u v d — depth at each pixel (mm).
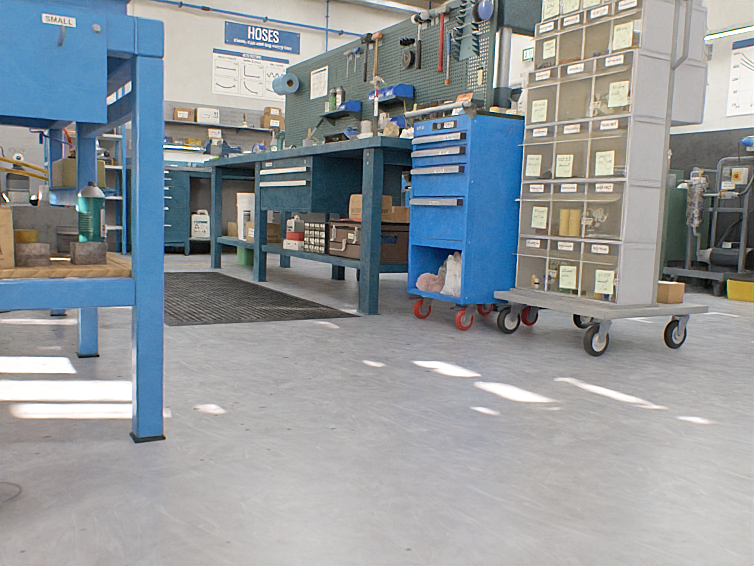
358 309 3718
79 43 1433
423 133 3417
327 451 1578
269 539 1152
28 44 1388
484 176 3157
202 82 7692
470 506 1310
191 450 1553
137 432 1588
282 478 1412
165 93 7513
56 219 2107
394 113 4674
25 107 1398
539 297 3045
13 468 1413
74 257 1656
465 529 1214
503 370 2460
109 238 7396
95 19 1443
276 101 8134
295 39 8151
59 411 1802
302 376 2267
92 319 2420
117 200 7336
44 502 1261
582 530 1226
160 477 1394
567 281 2963
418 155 3405
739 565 1121
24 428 1660
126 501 1277
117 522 1193
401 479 1429
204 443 1601
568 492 1393
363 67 5071
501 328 3176
